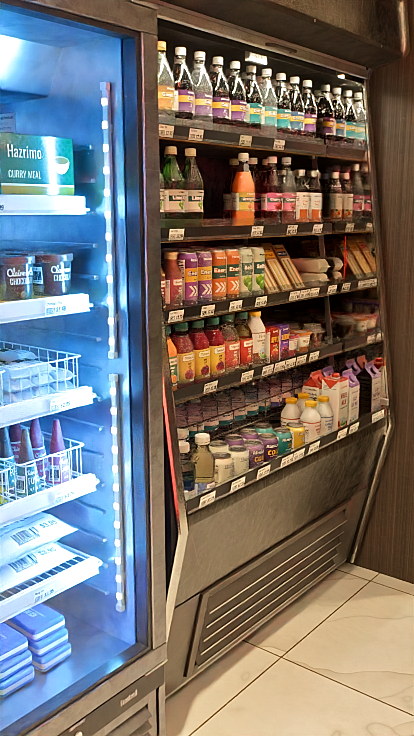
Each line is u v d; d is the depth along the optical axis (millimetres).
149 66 1471
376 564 2825
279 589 2370
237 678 2191
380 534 2793
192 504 1797
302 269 2656
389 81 2482
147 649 1718
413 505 2686
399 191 2523
